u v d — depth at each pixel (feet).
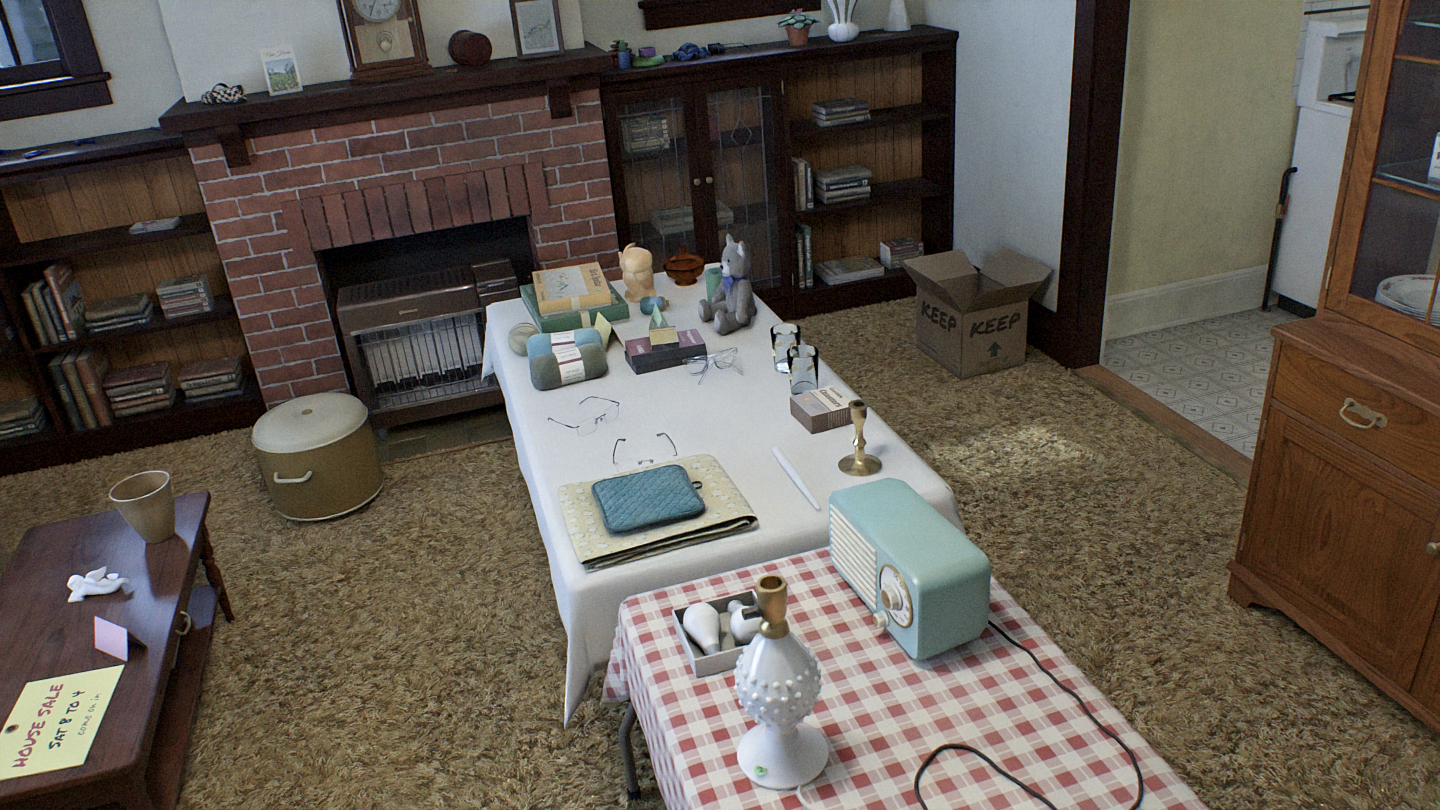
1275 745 7.406
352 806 7.642
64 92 12.103
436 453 12.502
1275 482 8.126
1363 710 7.607
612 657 5.951
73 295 12.662
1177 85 12.642
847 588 5.630
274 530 11.259
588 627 6.005
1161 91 12.609
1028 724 4.619
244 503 11.849
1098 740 4.494
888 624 5.195
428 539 10.863
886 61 15.049
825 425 7.223
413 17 12.335
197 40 11.726
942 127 15.032
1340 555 7.598
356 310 12.023
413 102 12.106
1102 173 12.076
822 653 5.171
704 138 13.787
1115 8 11.222
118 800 6.474
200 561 10.803
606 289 9.339
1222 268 14.099
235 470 12.569
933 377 13.361
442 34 12.516
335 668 9.079
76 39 11.900
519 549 10.542
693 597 5.669
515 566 10.277
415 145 12.381
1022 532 10.098
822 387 7.876
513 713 8.393
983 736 4.579
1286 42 12.862
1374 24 6.716
